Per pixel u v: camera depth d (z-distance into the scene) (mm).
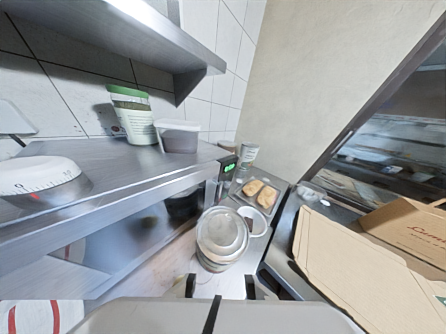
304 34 514
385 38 388
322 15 461
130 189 174
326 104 545
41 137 288
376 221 475
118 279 241
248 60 675
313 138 627
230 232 266
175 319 68
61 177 122
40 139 289
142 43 227
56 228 117
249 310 74
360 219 546
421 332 252
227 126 864
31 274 121
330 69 497
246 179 754
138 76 362
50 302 217
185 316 70
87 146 281
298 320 68
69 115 302
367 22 400
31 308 208
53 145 260
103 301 227
